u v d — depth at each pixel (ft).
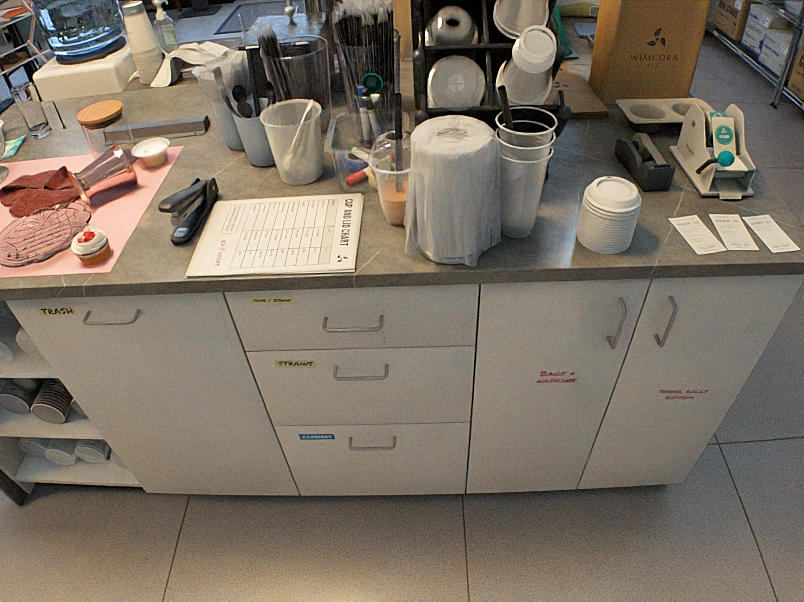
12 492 5.143
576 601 4.423
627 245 3.038
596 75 4.494
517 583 4.573
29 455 5.263
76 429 4.489
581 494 5.124
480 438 4.232
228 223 3.411
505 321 3.343
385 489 4.815
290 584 4.670
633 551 4.687
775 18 10.841
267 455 4.450
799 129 10.092
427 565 4.739
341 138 4.149
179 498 5.307
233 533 5.030
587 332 3.404
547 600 4.450
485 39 3.128
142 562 4.839
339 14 3.833
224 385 3.815
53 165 4.189
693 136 3.494
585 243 3.071
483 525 4.974
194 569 4.787
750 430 5.462
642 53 4.098
